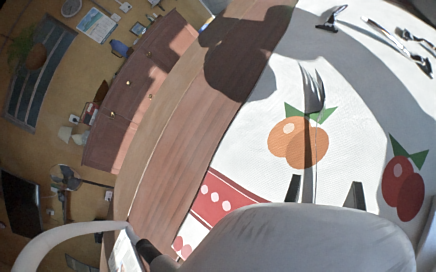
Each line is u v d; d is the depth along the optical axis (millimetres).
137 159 324
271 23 235
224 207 162
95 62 974
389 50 91
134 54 967
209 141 210
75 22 569
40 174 713
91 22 712
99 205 1457
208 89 255
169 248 184
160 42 1093
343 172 107
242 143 178
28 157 556
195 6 1464
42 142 712
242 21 298
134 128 1246
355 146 107
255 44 234
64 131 817
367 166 94
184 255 164
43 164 747
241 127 186
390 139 84
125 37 1094
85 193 1268
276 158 149
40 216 530
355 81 120
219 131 206
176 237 182
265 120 171
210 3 2278
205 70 287
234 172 170
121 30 1018
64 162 988
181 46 1263
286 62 182
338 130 121
